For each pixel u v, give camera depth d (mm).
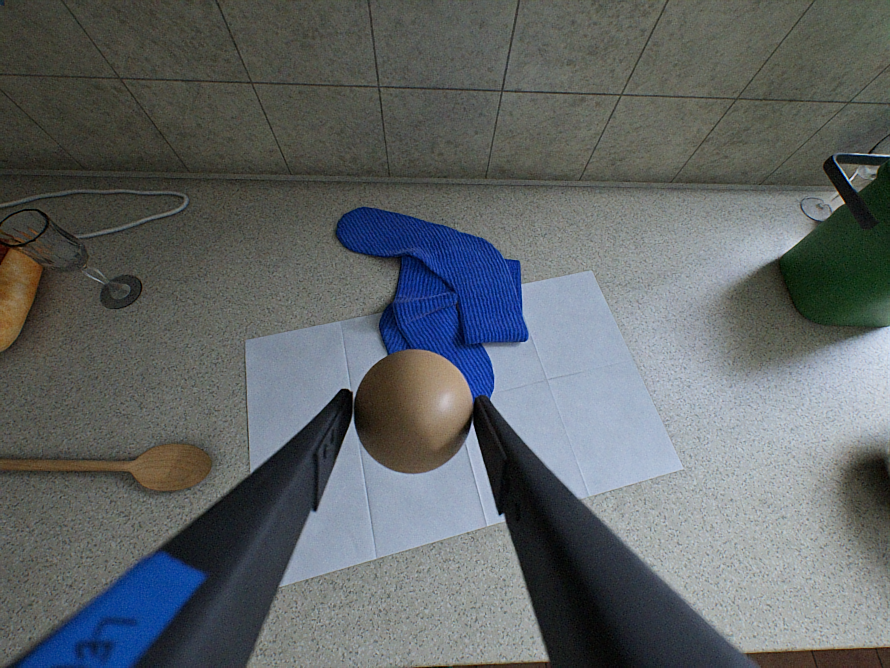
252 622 55
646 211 603
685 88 474
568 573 56
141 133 518
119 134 519
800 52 437
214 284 516
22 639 357
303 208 574
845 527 430
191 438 435
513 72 452
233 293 512
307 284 522
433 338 488
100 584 377
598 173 599
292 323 498
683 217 602
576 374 487
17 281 465
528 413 464
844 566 414
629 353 502
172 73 445
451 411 110
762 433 468
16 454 420
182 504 408
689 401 481
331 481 423
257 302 508
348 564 392
